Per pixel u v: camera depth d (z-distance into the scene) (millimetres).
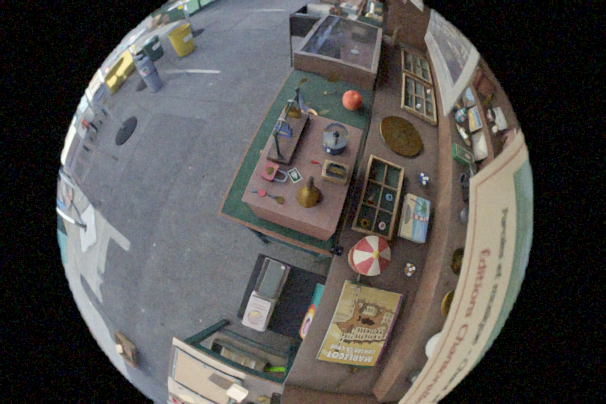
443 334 118
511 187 84
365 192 757
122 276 1546
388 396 441
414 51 1036
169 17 2775
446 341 108
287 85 921
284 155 593
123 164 1867
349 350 601
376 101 876
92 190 1806
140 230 1669
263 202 574
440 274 555
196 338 925
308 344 631
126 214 1712
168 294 1524
